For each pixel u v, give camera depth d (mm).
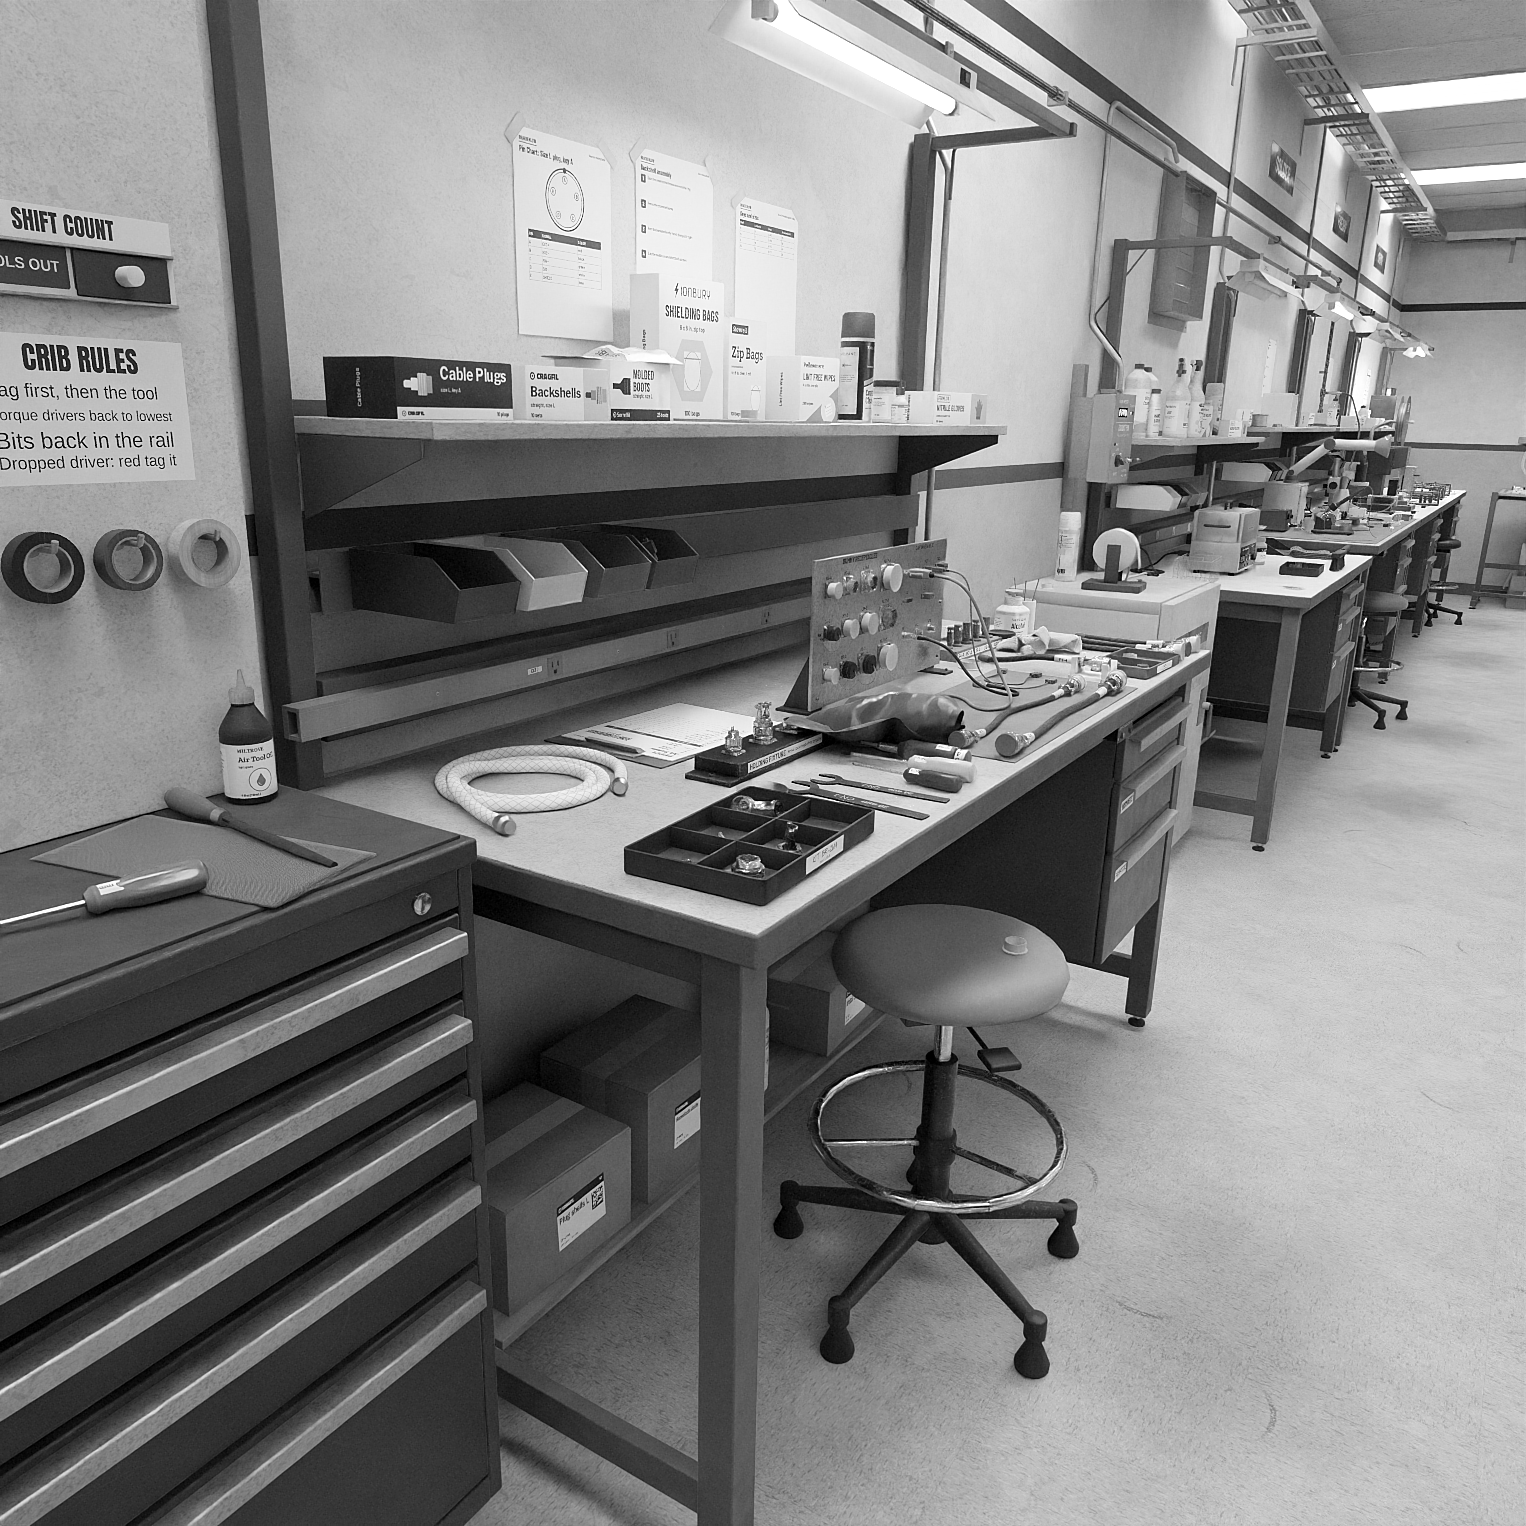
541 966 2081
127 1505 996
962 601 3357
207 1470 1062
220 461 1242
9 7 1013
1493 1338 1914
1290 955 3274
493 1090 2030
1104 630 3496
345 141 1493
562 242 1829
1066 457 3850
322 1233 1125
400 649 1702
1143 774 2415
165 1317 996
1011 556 3611
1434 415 10193
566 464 1923
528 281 1785
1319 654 4731
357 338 1555
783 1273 2021
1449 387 10091
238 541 1275
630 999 2178
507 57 1684
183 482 1212
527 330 1800
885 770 1658
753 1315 1352
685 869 1254
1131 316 4180
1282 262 6036
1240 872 3869
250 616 1302
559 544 1621
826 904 1266
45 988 872
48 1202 982
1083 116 3398
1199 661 2553
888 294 2710
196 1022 983
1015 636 2561
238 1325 1061
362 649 1646
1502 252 9693
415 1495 1300
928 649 2321
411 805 1503
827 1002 2358
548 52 1746
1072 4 3301
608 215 1905
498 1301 1695
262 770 1270
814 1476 1637
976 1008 1707
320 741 1552
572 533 1783
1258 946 3325
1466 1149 2413
